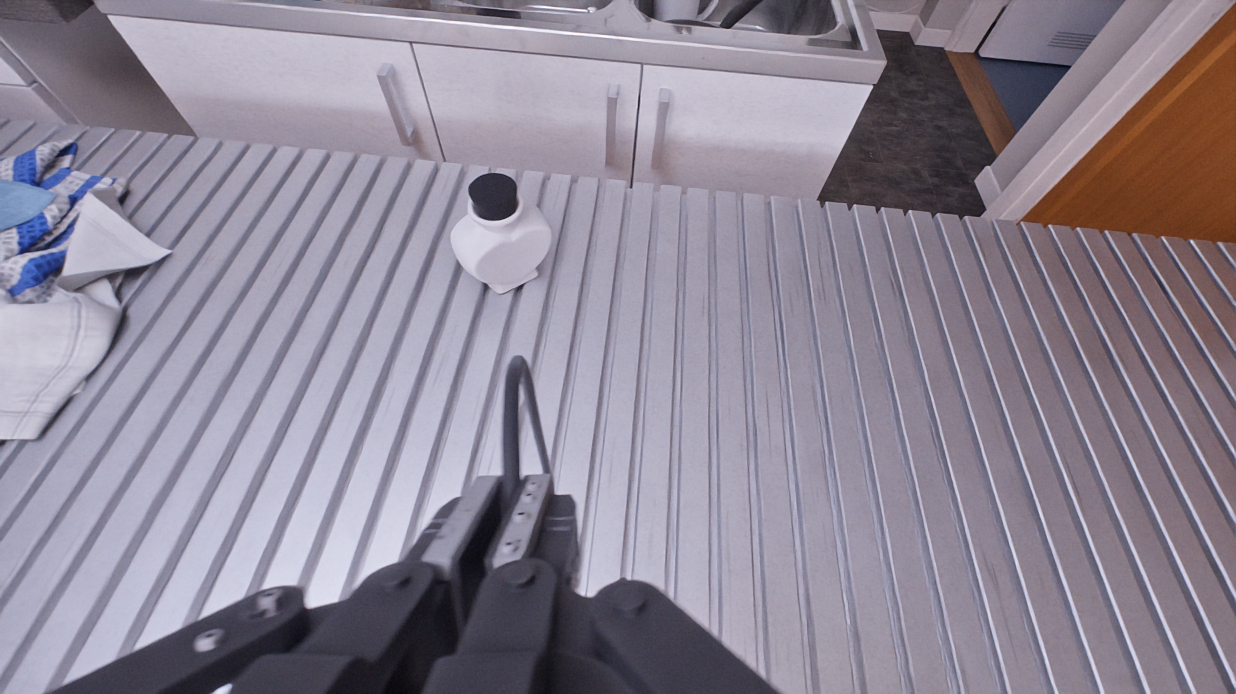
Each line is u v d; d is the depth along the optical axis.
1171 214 0.909
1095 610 0.406
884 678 0.375
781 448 0.467
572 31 0.627
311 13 0.633
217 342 0.511
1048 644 0.392
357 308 0.529
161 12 0.648
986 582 0.414
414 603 0.079
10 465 0.436
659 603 0.077
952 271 0.603
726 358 0.516
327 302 0.531
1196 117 0.883
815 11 0.775
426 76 0.694
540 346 0.528
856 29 0.669
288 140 0.806
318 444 0.460
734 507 0.437
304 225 0.587
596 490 0.451
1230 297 0.593
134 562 0.394
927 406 0.508
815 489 0.448
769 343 0.528
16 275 0.504
